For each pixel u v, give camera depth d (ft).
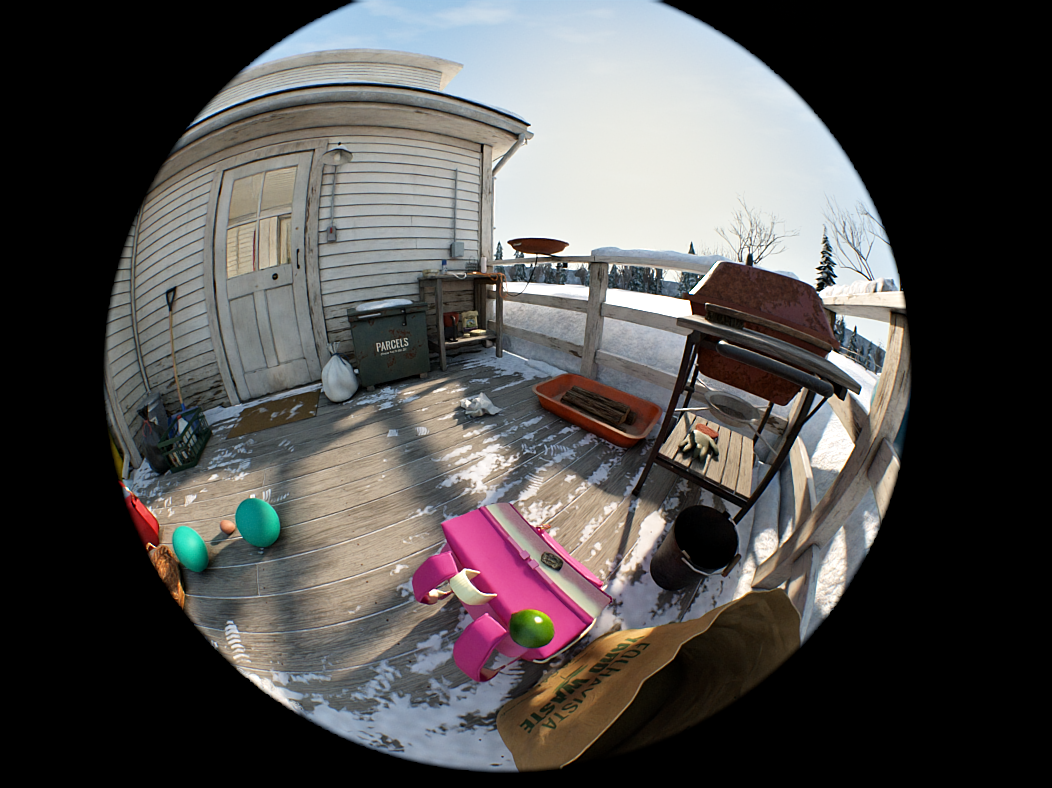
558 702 0.303
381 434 3.644
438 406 4.595
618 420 3.627
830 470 0.820
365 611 1.124
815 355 0.643
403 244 5.778
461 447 3.481
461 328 7.885
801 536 0.560
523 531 1.118
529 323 7.340
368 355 4.745
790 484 1.531
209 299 2.570
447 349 7.813
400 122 3.788
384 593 1.354
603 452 3.355
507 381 5.772
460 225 6.576
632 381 4.729
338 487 2.448
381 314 4.596
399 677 0.605
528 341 7.199
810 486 0.866
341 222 4.480
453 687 0.619
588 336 4.924
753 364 0.701
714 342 1.569
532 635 0.474
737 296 1.291
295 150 2.604
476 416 4.287
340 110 2.388
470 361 7.060
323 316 5.000
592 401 4.100
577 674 0.530
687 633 0.324
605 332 5.381
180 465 1.265
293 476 2.400
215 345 3.007
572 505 2.485
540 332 6.883
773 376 1.195
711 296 1.463
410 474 2.878
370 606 1.188
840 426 1.044
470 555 0.918
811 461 1.311
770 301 1.065
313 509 2.019
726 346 0.803
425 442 3.546
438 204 5.891
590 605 0.678
